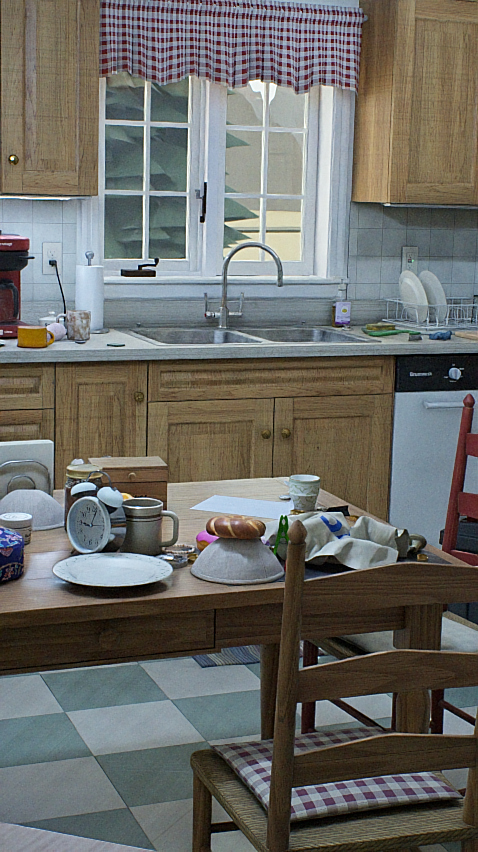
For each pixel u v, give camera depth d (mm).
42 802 3164
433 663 2030
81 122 4510
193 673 4033
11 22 4372
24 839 1422
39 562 2460
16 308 4526
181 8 4813
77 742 3510
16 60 4398
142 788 3253
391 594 1971
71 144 4517
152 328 5000
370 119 5088
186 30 4846
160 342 4938
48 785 3254
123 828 3046
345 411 4741
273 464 4674
